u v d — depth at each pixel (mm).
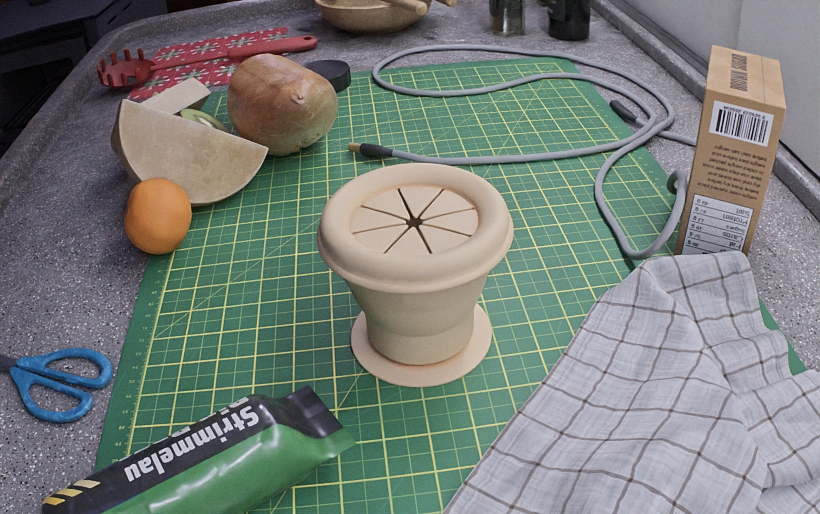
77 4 1242
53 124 705
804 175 508
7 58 1177
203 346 417
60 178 625
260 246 500
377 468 339
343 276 334
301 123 548
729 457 285
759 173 379
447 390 379
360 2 952
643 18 842
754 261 455
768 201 516
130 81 830
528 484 320
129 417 371
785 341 362
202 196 526
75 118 750
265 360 405
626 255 458
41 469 341
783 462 302
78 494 267
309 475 337
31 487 331
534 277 452
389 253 339
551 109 658
